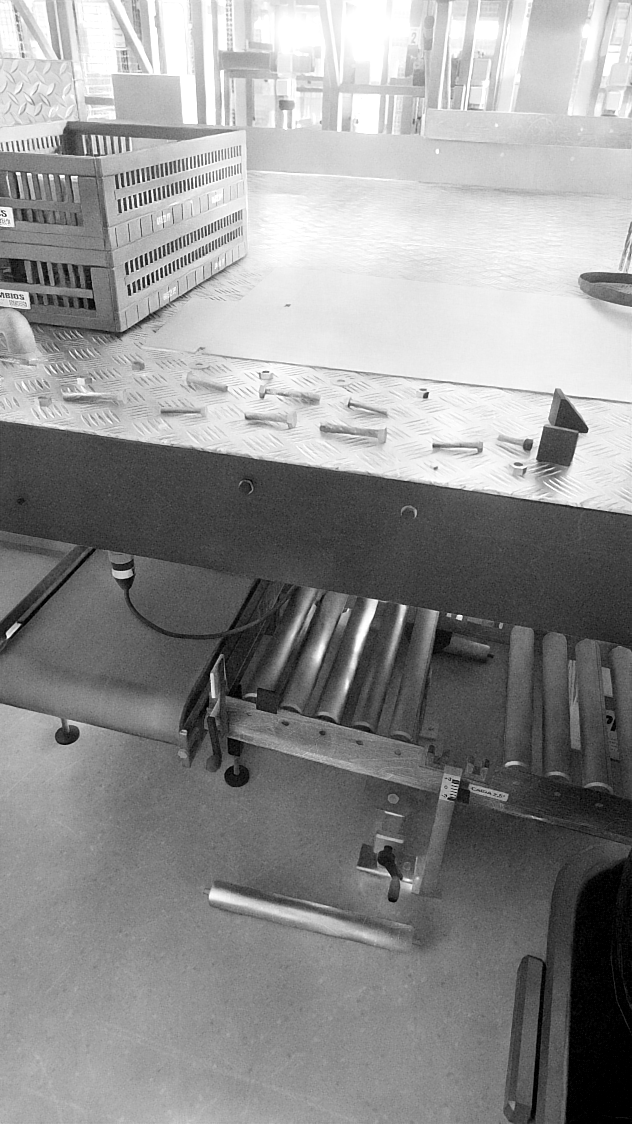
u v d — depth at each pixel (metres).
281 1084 1.186
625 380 0.965
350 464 0.757
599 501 0.707
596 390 0.942
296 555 0.829
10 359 0.974
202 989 1.304
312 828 1.586
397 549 0.789
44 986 1.300
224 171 1.373
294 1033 1.249
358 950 1.370
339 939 1.386
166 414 0.851
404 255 1.617
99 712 1.342
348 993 1.305
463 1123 1.149
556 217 2.110
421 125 6.521
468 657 2.042
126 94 2.862
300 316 1.130
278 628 1.502
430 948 1.377
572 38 6.110
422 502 0.749
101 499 0.859
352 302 1.247
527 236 1.850
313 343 1.052
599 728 1.335
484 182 2.613
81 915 1.410
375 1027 1.260
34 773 1.686
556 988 0.730
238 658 1.377
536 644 1.620
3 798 1.627
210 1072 1.197
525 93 6.402
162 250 1.179
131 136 1.486
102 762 1.718
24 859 1.505
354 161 2.689
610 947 0.921
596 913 0.885
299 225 1.884
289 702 1.327
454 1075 1.204
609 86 4.956
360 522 0.782
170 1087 1.178
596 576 0.743
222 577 1.637
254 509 0.809
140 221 1.086
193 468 0.800
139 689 1.341
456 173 2.620
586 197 2.476
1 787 1.651
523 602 0.784
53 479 0.862
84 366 0.975
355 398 0.909
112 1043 1.228
